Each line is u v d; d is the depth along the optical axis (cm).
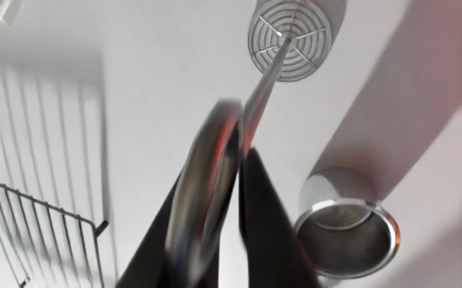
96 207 41.3
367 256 27.1
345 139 28.3
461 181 27.0
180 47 28.6
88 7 29.1
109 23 29.3
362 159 28.7
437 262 31.4
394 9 22.8
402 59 24.2
